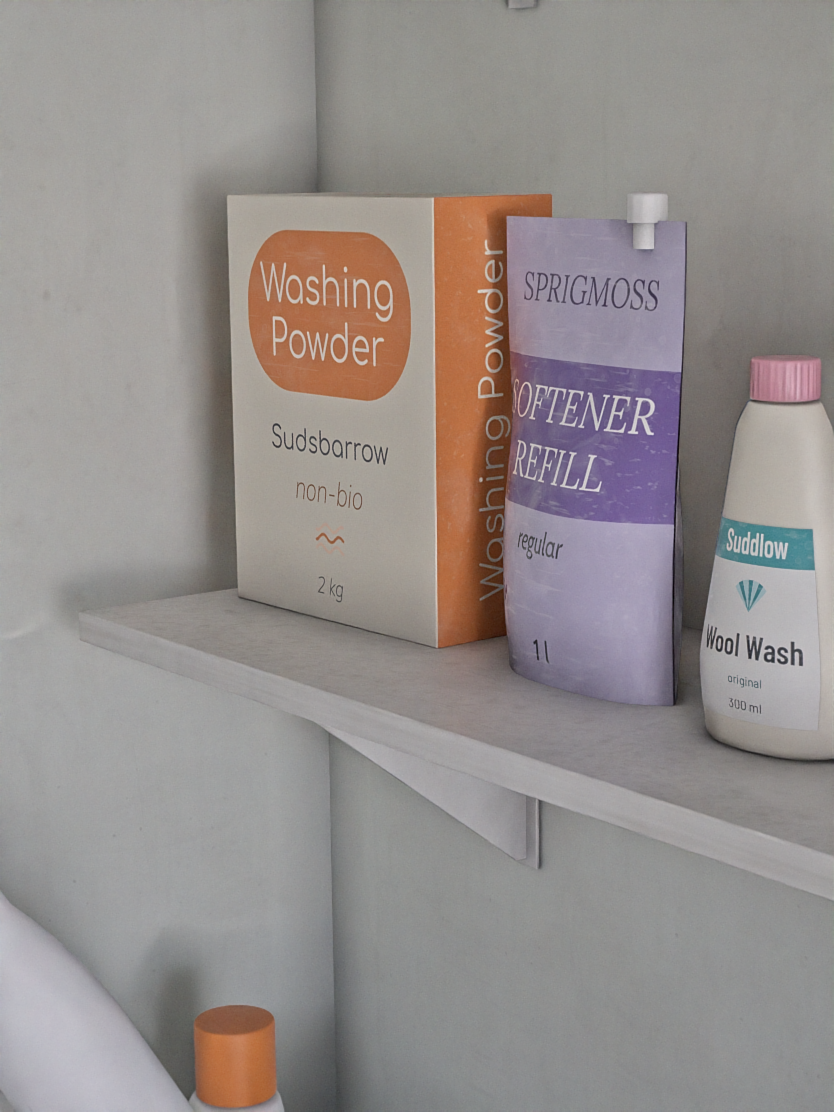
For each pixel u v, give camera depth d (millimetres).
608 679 1070
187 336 1438
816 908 1185
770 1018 1224
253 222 1276
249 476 1311
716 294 1192
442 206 1153
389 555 1213
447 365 1169
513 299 1144
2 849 1407
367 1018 1552
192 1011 1512
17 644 1394
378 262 1190
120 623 1266
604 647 1066
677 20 1191
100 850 1451
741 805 899
